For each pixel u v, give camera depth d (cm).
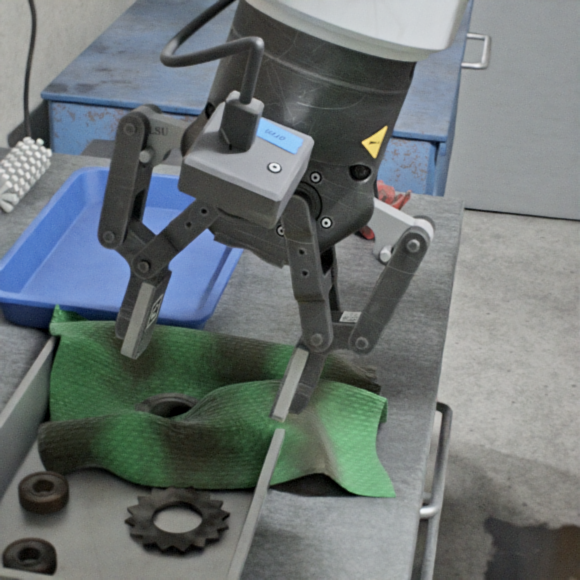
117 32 177.7
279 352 99.3
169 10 188.0
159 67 165.6
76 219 127.4
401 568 84.9
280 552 85.7
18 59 168.0
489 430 256.7
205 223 52.9
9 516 87.2
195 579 82.7
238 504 89.7
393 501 91.2
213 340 100.4
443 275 121.7
